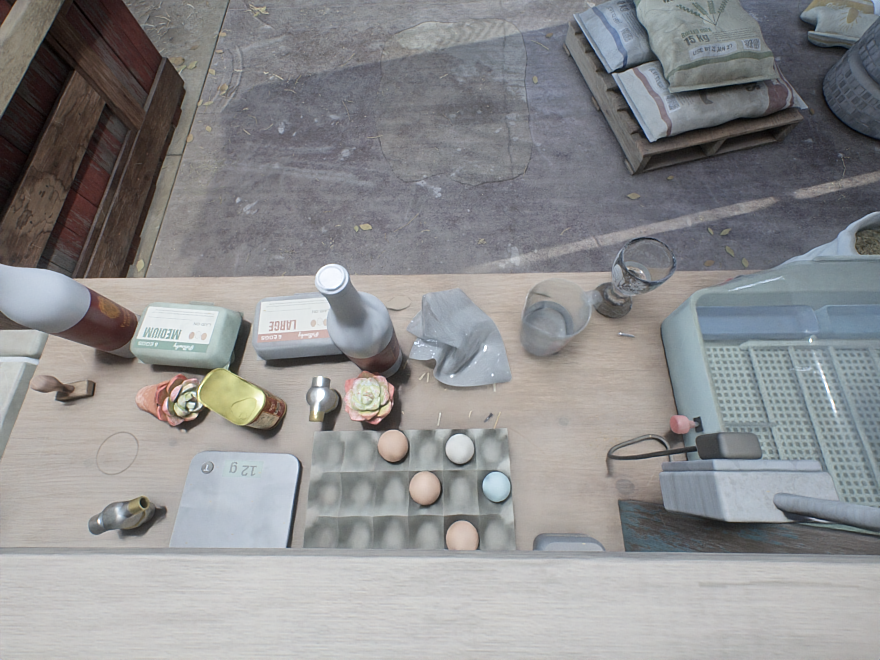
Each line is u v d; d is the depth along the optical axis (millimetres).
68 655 152
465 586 156
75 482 589
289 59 2157
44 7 1236
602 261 1645
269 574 159
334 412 613
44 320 501
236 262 1703
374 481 545
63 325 522
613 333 644
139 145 1694
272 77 2110
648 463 571
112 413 624
